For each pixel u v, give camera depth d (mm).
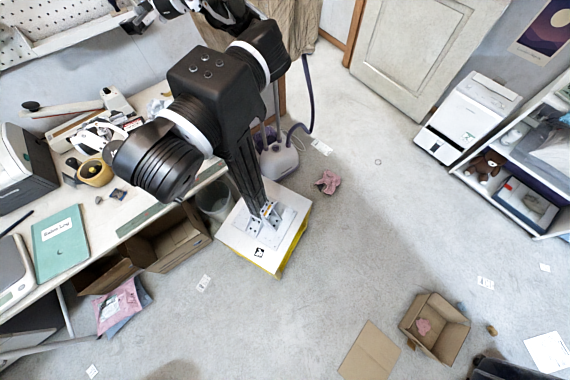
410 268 1385
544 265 1384
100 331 1184
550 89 1071
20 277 662
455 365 1175
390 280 1356
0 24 657
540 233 1406
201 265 1400
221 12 503
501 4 1122
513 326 1249
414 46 1559
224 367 1176
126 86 1002
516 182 1538
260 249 980
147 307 1300
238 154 518
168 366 1180
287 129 1867
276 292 1331
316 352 1202
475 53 1473
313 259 1412
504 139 1298
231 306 1300
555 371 1162
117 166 312
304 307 1296
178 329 1252
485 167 1521
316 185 1639
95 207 786
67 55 809
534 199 1458
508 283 1345
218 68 359
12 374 1168
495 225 1501
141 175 318
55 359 1195
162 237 1470
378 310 1287
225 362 1186
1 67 714
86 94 926
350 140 1814
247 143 553
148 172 316
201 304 1305
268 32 421
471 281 1351
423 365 1176
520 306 1292
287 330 1247
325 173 1654
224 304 1305
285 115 1934
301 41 942
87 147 514
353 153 1759
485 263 1396
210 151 381
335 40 2305
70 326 1120
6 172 699
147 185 325
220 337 1234
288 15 810
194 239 1276
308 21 886
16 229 753
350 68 2113
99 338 1229
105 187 820
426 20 1415
